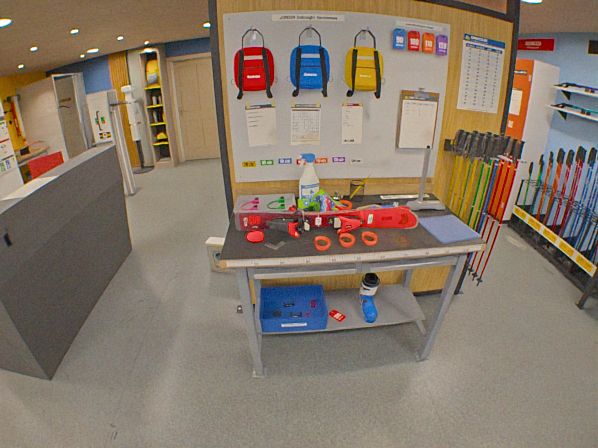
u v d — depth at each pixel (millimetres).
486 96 1359
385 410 1333
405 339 1756
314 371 1586
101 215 2061
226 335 1833
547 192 2423
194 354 1683
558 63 2159
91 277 1956
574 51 1903
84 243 1835
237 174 1508
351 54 1196
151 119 4893
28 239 1239
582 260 1915
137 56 4453
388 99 1356
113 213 2268
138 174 5000
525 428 1076
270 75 1225
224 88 1313
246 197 1545
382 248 1128
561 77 2170
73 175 1667
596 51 1640
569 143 2245
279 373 1578
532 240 2642
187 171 4976
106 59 4390
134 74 4609
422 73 1293
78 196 1727
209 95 5064
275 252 1122
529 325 1710
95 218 1970
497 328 1738
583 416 1010
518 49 2699
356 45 1222
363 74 1231
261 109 1353
